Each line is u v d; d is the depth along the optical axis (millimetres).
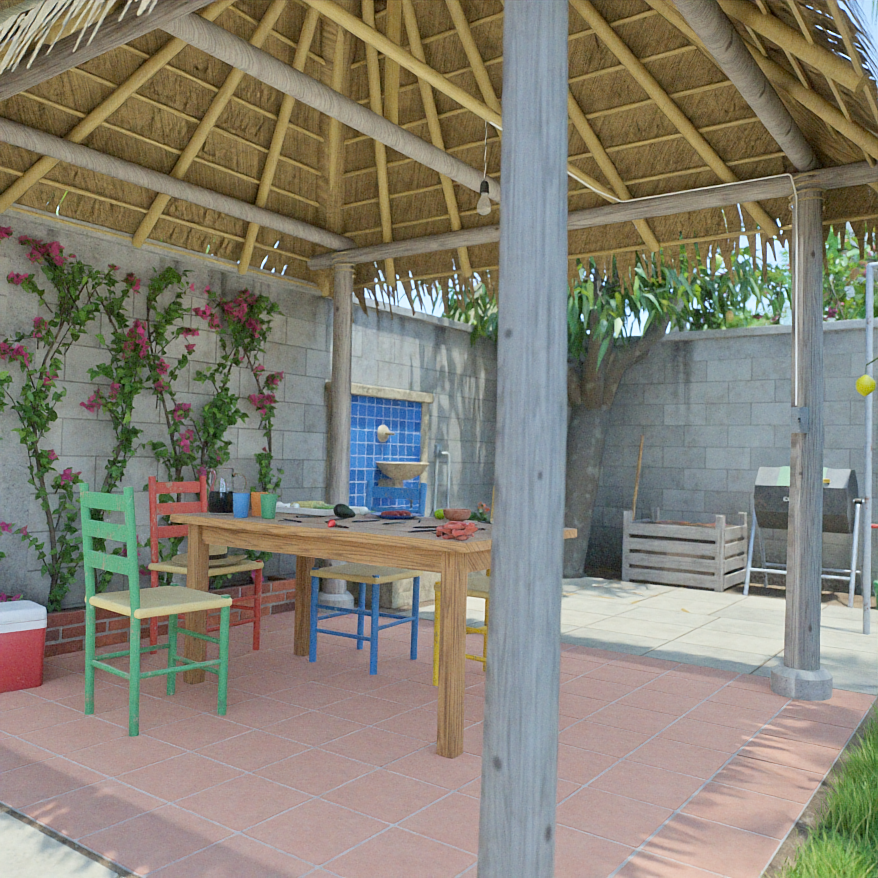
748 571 6580
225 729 3048
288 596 5353
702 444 7515
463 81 4349
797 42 2591
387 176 4948
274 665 3987
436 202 4996
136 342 4549
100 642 4263
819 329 3730
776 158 3909
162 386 4689
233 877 1986
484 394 7772
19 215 4134
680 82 3857
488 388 7829
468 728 3127
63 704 3297
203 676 3665
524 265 1609
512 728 1576
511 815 1568
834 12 2136
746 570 6594
